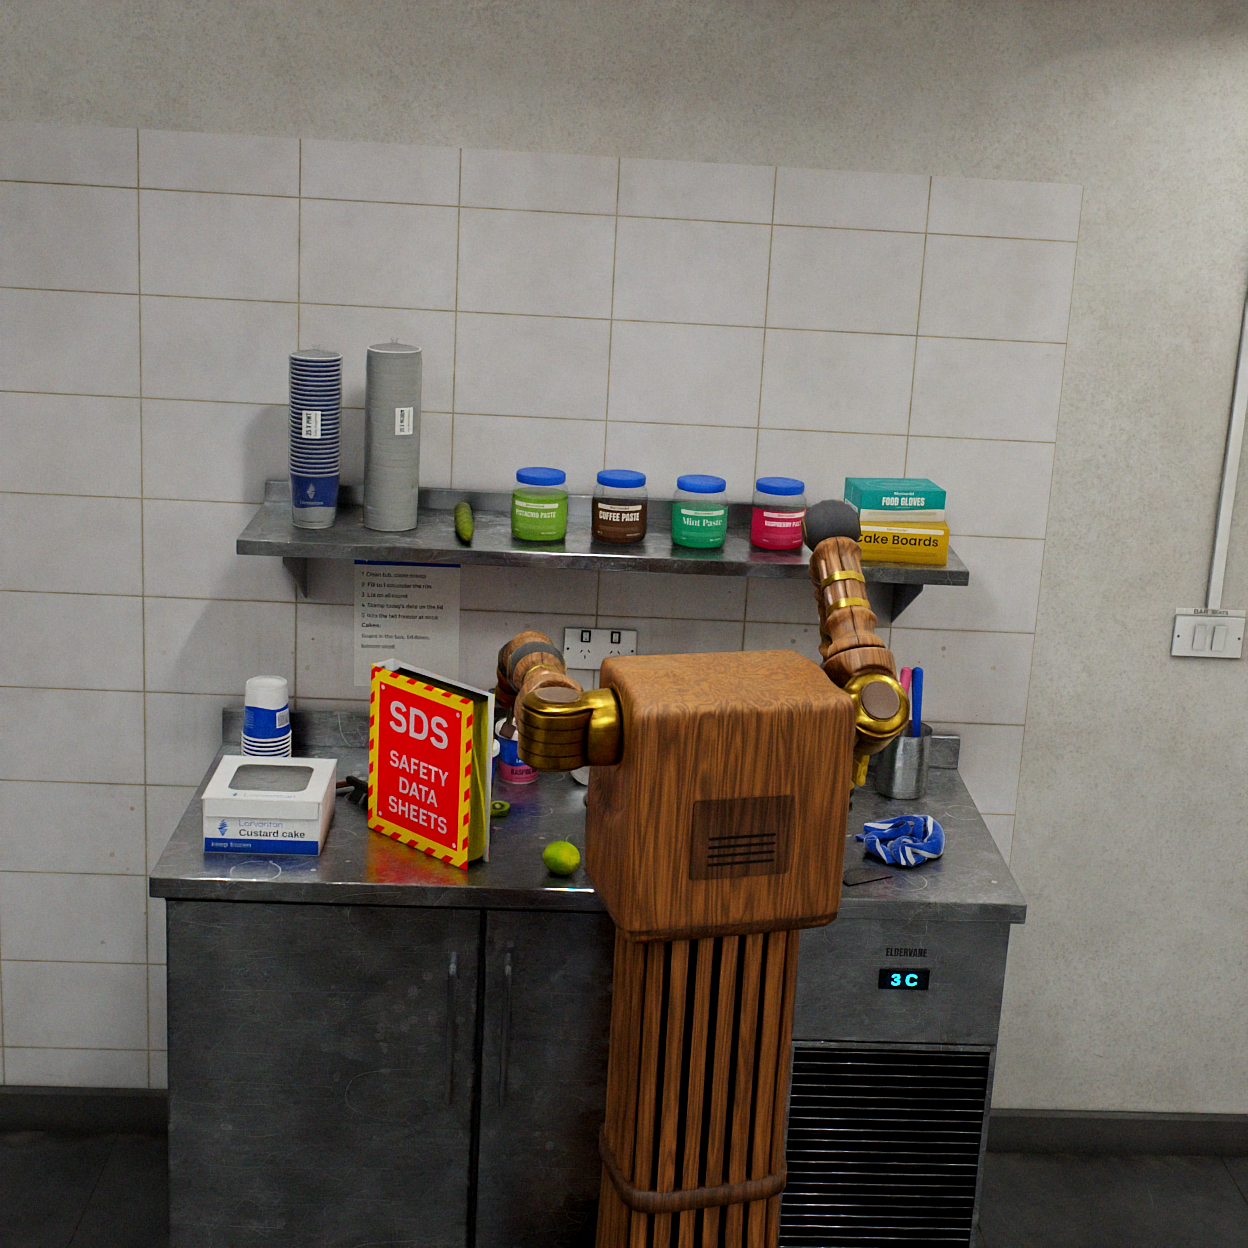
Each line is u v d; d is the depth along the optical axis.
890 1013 3.234
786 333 3.576
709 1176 2.695
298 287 3.501
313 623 3.662
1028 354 3.614
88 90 3.393
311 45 3.396
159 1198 3.681
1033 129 3.509
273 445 3.572
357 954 3.146
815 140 3.490
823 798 2.581
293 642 3.669
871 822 3.481
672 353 3.573
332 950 3.142
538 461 3.609
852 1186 3.320
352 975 3.155
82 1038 3.850
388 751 3.248
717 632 3.715
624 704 2.549
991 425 3.644
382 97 3.426
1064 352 3.617
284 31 3.388
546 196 3.487
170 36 3.378
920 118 3.492
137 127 3.414
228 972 3.140
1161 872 3.900
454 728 3.127
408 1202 3.267
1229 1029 4.000
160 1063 3.874
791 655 2.723
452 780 3.150
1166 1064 4.012
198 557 3.616
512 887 3.113
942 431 3.641
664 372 3.581
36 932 3.787
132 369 3.521
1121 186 3.545
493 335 3.545
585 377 3.574
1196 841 3.887
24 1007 3.825
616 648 3.701
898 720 2.682
